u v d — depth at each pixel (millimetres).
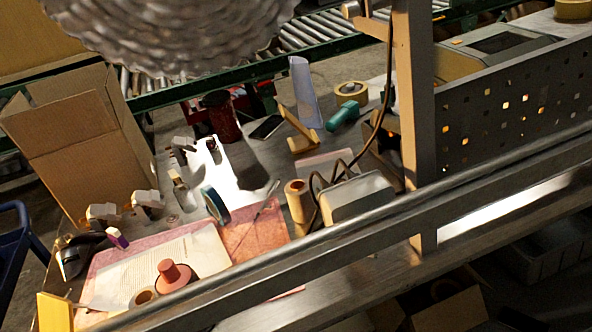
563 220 1566
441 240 729
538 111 676
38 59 2611
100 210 923
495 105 635
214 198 828
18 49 2548
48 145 875
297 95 1140
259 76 2286
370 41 2421
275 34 482
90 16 417
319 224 822
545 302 1316
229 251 816
